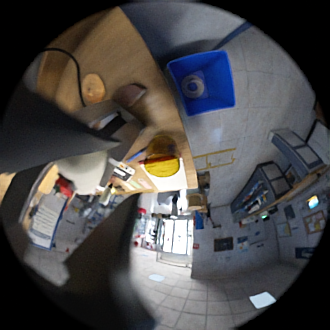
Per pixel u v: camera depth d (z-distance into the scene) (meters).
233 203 2.701
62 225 1.909
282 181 0.658
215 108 0.409
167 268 2.752
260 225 1.845
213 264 1.888
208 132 0.963
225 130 0.880
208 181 1.600
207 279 1.487
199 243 2.757
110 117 0.162
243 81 0.356
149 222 7.994
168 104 0.141
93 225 3.401
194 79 0.506
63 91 0.075
